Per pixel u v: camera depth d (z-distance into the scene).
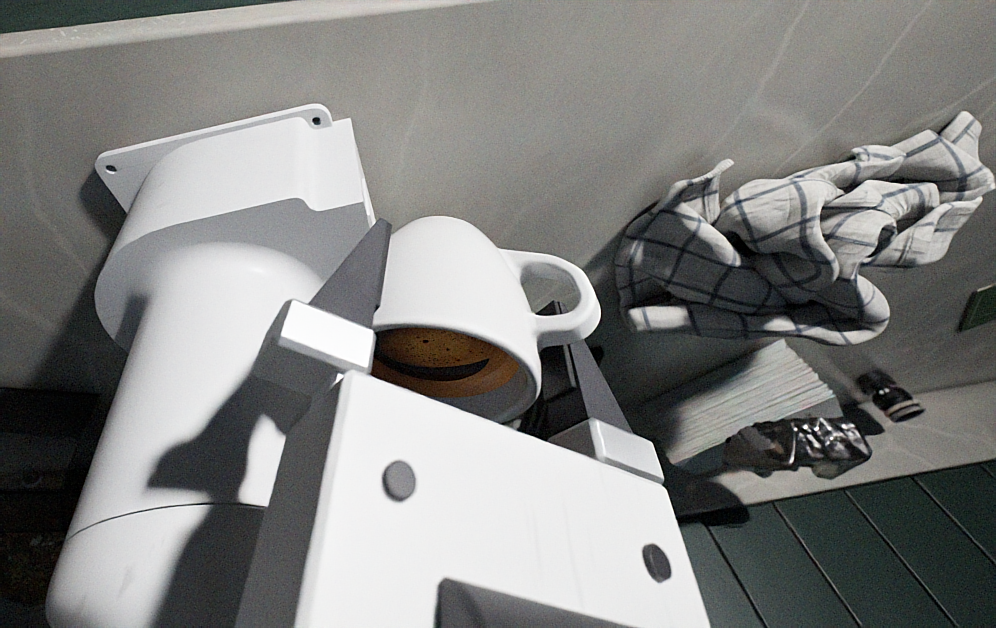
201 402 0.149
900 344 0.524
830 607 0.478
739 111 0.278
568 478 0.092
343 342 0.098
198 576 0.115
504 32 0.227
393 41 0.223
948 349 0.551
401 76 0.235
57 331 0.324
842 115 0.291
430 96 0.244
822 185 0.286
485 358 0.150
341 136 0.233
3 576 0.407
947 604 0.473
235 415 0.149
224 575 0.117
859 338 0.323
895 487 0.555
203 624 0.110
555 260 0.141
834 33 0.252
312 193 0.197
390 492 0.072
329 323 0.099
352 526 0.067
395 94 0.241
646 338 0.439
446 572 0.069
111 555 0.118
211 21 0.212
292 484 0.085
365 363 0.097
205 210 0.187
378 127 0.252
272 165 0.204
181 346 0.165
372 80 0.234
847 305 0.309
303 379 0.101
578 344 0.141
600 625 0.069
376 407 0.082
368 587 0.063
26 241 0.270
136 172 0.244
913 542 0.514
